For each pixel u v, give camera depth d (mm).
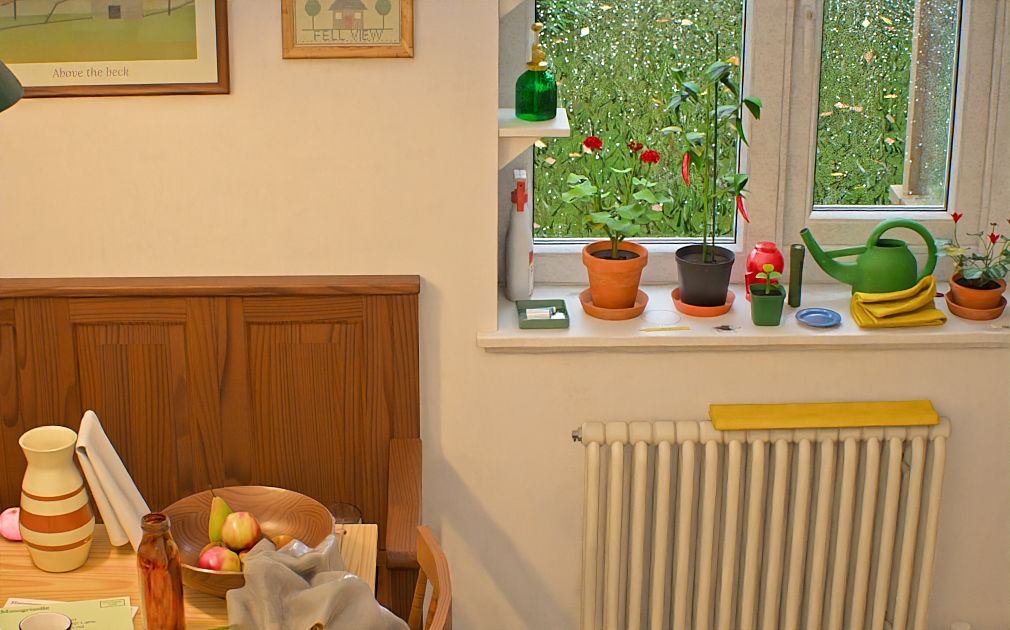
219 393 3643
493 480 3780
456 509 3800
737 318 3728
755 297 3660
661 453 3648
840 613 3790
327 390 3648
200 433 3671
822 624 3877
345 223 3573
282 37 3417
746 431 3658
